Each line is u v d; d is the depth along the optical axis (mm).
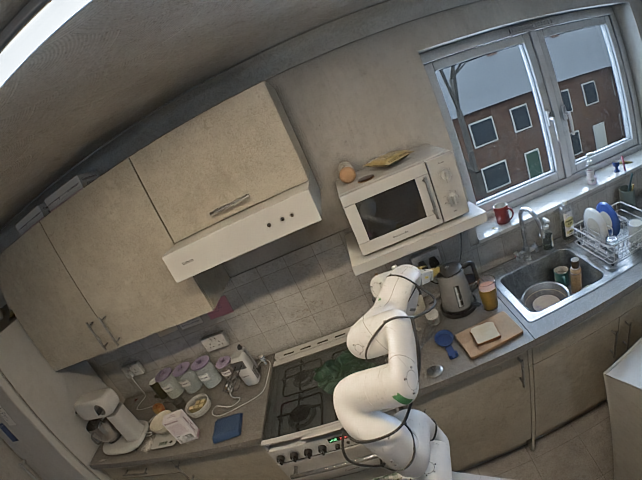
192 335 1865
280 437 1308
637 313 1200
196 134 1175
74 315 1465
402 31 1314
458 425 1394
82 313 1459
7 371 1310
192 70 1079
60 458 1421
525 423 1418
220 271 1657
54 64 502
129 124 1325
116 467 1504
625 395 923
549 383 1322
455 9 1265
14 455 1498
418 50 1344
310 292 1761
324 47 1337
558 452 1423
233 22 821
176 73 1019
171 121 1441
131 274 1379
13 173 907
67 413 1582
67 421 1556
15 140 692
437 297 1718
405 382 579
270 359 1864
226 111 1148
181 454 1417
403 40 1329
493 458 1609
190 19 673
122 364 1963
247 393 1667
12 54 322
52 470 1491
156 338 1879
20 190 1153
